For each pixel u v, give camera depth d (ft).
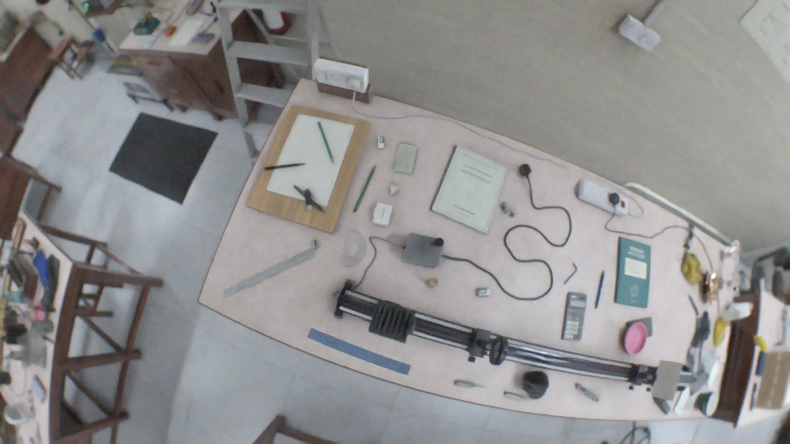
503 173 3.079
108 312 5.187
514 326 2.669
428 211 3.006
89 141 6.714
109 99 7.144
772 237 3.505
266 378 5.088
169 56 4.345
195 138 6.556
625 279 2.715
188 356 5.158
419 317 2.528
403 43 4.749
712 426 3.848
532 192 3.059
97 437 4.319
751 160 2.718
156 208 6.069
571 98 4.366
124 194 6.185
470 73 4.876
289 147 3.132
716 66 2.104
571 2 2.803
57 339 2.781
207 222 5.968
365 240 2.929
